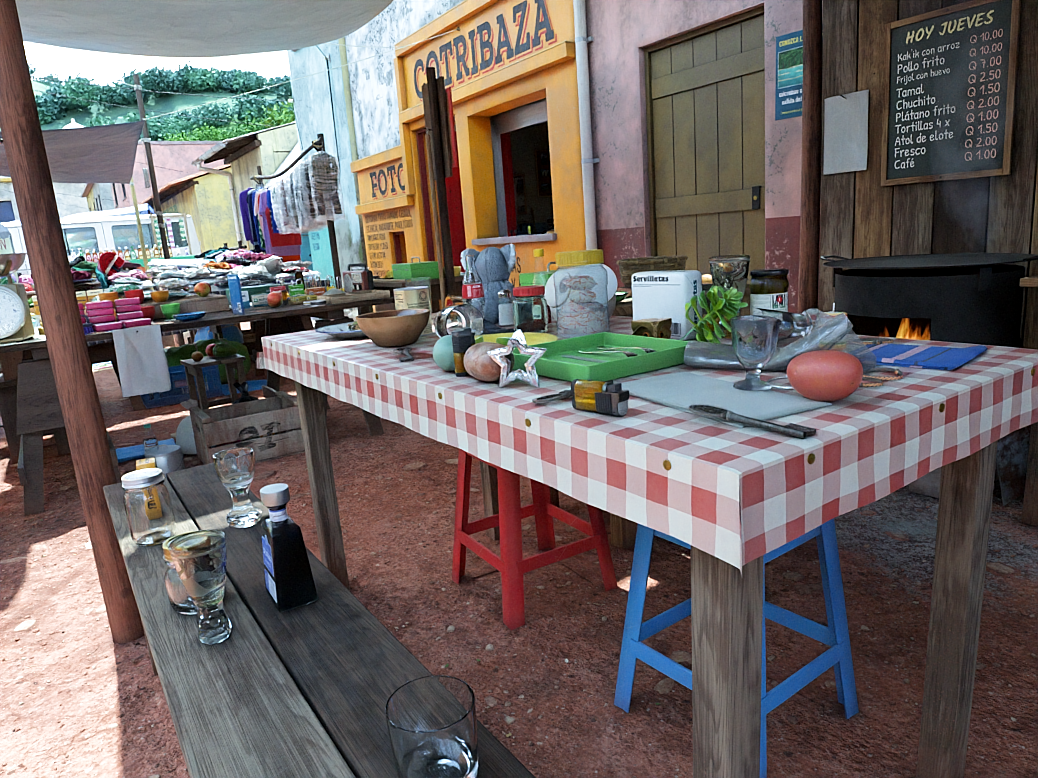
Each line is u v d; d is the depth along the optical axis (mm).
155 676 1656
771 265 3715
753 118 3713
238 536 1327
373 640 942
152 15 3414
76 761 1387
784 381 919
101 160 6021
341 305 3356
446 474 2967
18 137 1545
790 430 683
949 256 2597
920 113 2710
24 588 2173
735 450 660
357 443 3539
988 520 1047
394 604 1924
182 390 5001
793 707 1395
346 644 937
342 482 2968
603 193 4680
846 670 1330
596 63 4501
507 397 948
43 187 1589
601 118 4561
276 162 11054
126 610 1805
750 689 759
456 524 1980
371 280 3685
